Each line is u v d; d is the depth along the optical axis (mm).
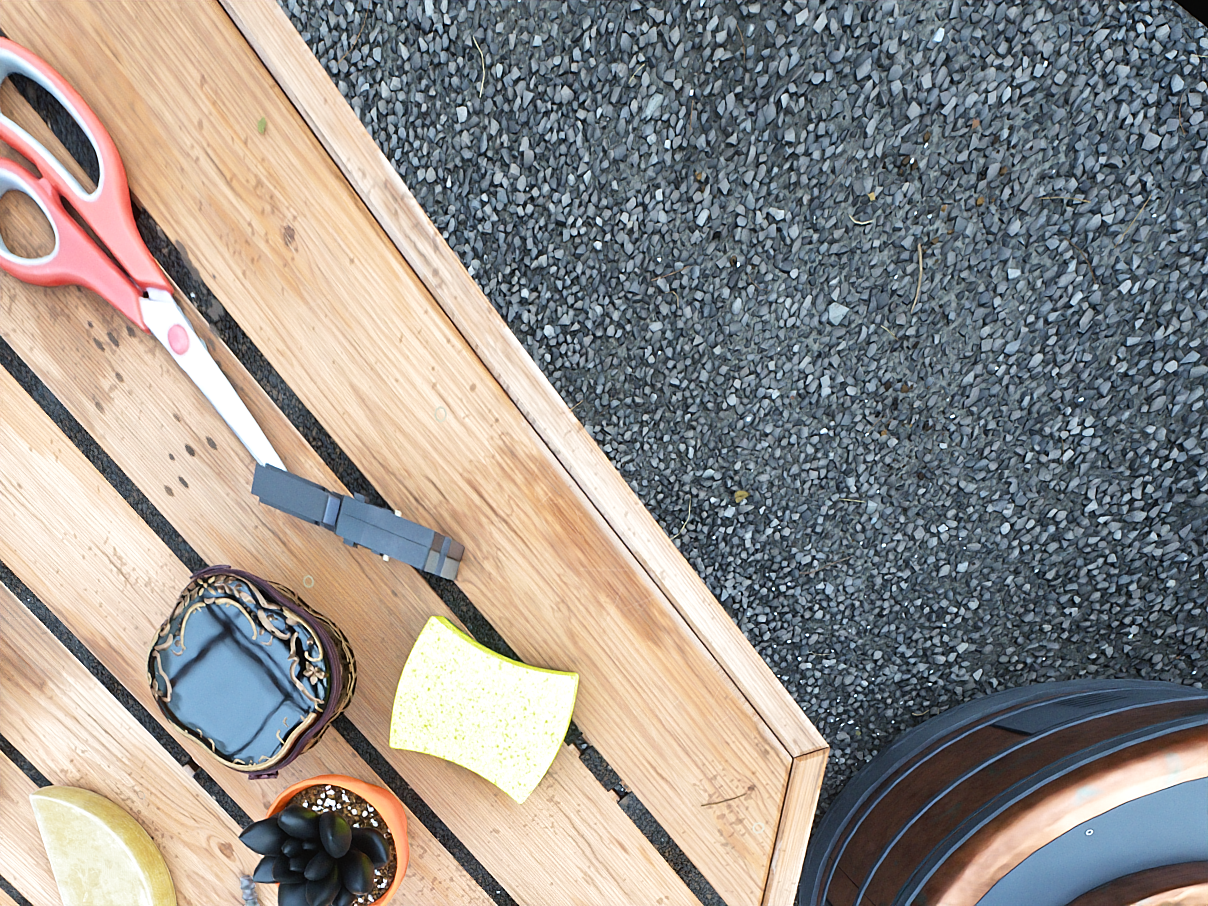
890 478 917
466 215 911
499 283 930
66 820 413
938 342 863
